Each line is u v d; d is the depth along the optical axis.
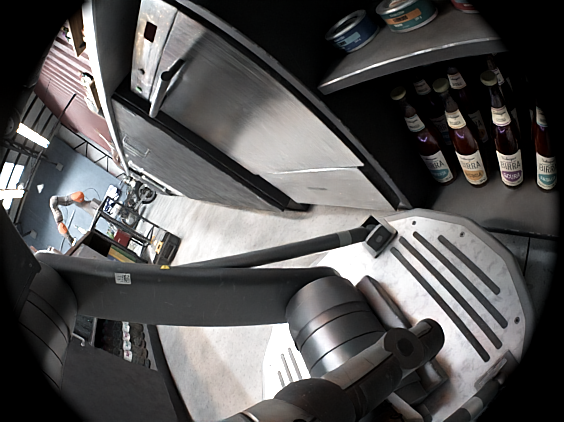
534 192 0.296
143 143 1.044
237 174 0.897
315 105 0.360
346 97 0.371
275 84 0.365
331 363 0.252
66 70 2.208
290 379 0.409
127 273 0.281
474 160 0.365
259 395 0.740
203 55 0.357
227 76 0.394
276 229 1.185
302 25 0.318
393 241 0.406
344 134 0.394
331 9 0.347
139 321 0.315
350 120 0.378
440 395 0.211
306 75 0.329
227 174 0.879
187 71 0.421
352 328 0.276
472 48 0.144
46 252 0.248
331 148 0.471
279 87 0.369
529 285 0.310
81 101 3.403
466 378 0.197
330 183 0.626
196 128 0.693
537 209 0.281
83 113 4.414
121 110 0.713
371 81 0.403
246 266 0.366
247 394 0.780
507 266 0.225
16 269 0.165
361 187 0.559
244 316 0.359
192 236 2.113
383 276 0.389
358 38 0.284
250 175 0.921
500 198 0.368
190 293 0.314
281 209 1.002
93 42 0.300
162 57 0.398
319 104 0.353
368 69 0.257
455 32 0.157
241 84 0.402
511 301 0.199
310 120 0.418
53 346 0.170
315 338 0.289
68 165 9.983
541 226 0.264
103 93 0.557
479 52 0.141
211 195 1.487
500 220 0.353
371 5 0.370
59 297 0.219
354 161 0.472
